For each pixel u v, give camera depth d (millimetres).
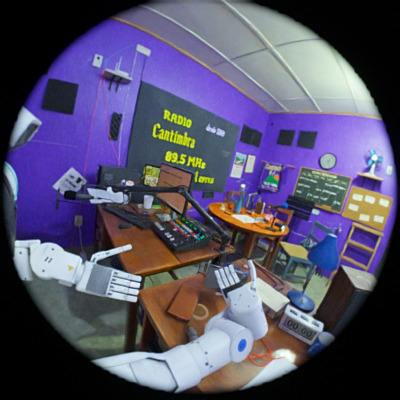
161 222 1278
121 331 1126
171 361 278
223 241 1110
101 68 1568
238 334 351
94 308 1241
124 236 1038
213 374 407
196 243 1076
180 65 2057
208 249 1130
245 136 3151
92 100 1620
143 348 730
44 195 1590
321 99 2280
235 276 634
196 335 503
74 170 1711
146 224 1230
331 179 2563
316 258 683
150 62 1836
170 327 536
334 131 2542
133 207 1559
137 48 1684
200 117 2447
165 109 2102
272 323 632
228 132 2864
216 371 417
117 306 1328
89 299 1306
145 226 1208
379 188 2047
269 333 582
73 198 1072
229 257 2577
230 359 327
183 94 2209
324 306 663
